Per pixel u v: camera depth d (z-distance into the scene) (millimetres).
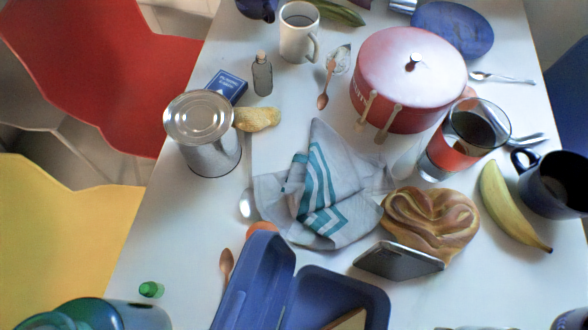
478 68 672
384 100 522
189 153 458
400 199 488
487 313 456
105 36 856
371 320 443
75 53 772
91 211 768
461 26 723
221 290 458
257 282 381
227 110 463
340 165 547
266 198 518
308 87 634
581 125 827
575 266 490
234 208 514
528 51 700
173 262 473
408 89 526
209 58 660
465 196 491
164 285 458
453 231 467
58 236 721
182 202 516
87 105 807
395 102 514
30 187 658
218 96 473
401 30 591
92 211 769
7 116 876
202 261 475
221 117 456
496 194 504
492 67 675
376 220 503
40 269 685
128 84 934
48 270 696
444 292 467
